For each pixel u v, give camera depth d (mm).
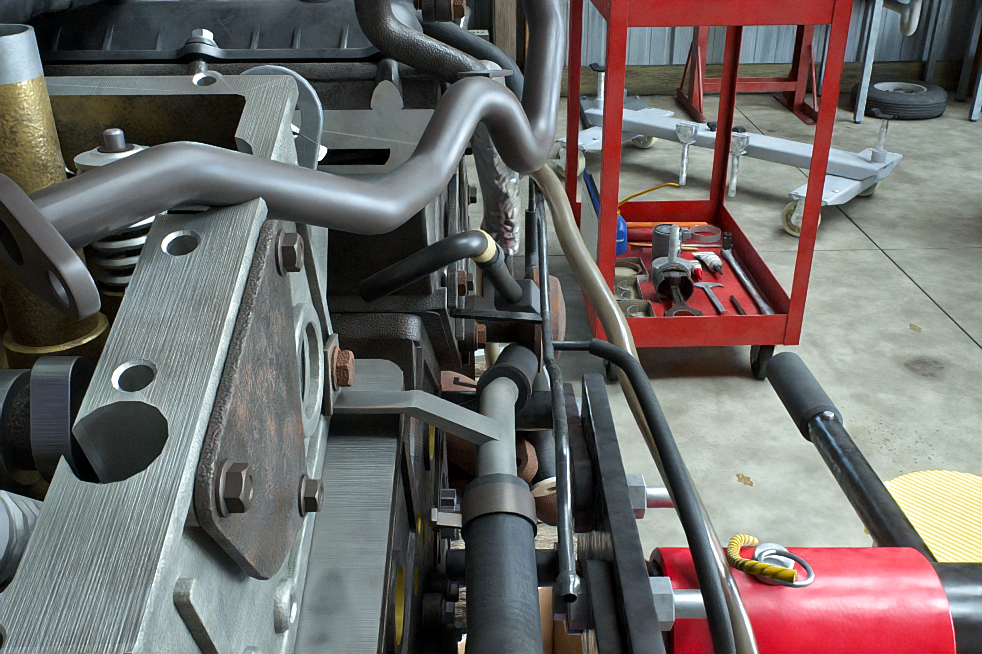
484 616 302
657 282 2215
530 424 595
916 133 3935
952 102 4393
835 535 1664
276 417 265
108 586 185
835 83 1791
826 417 609
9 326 283
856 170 2923
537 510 730
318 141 350
